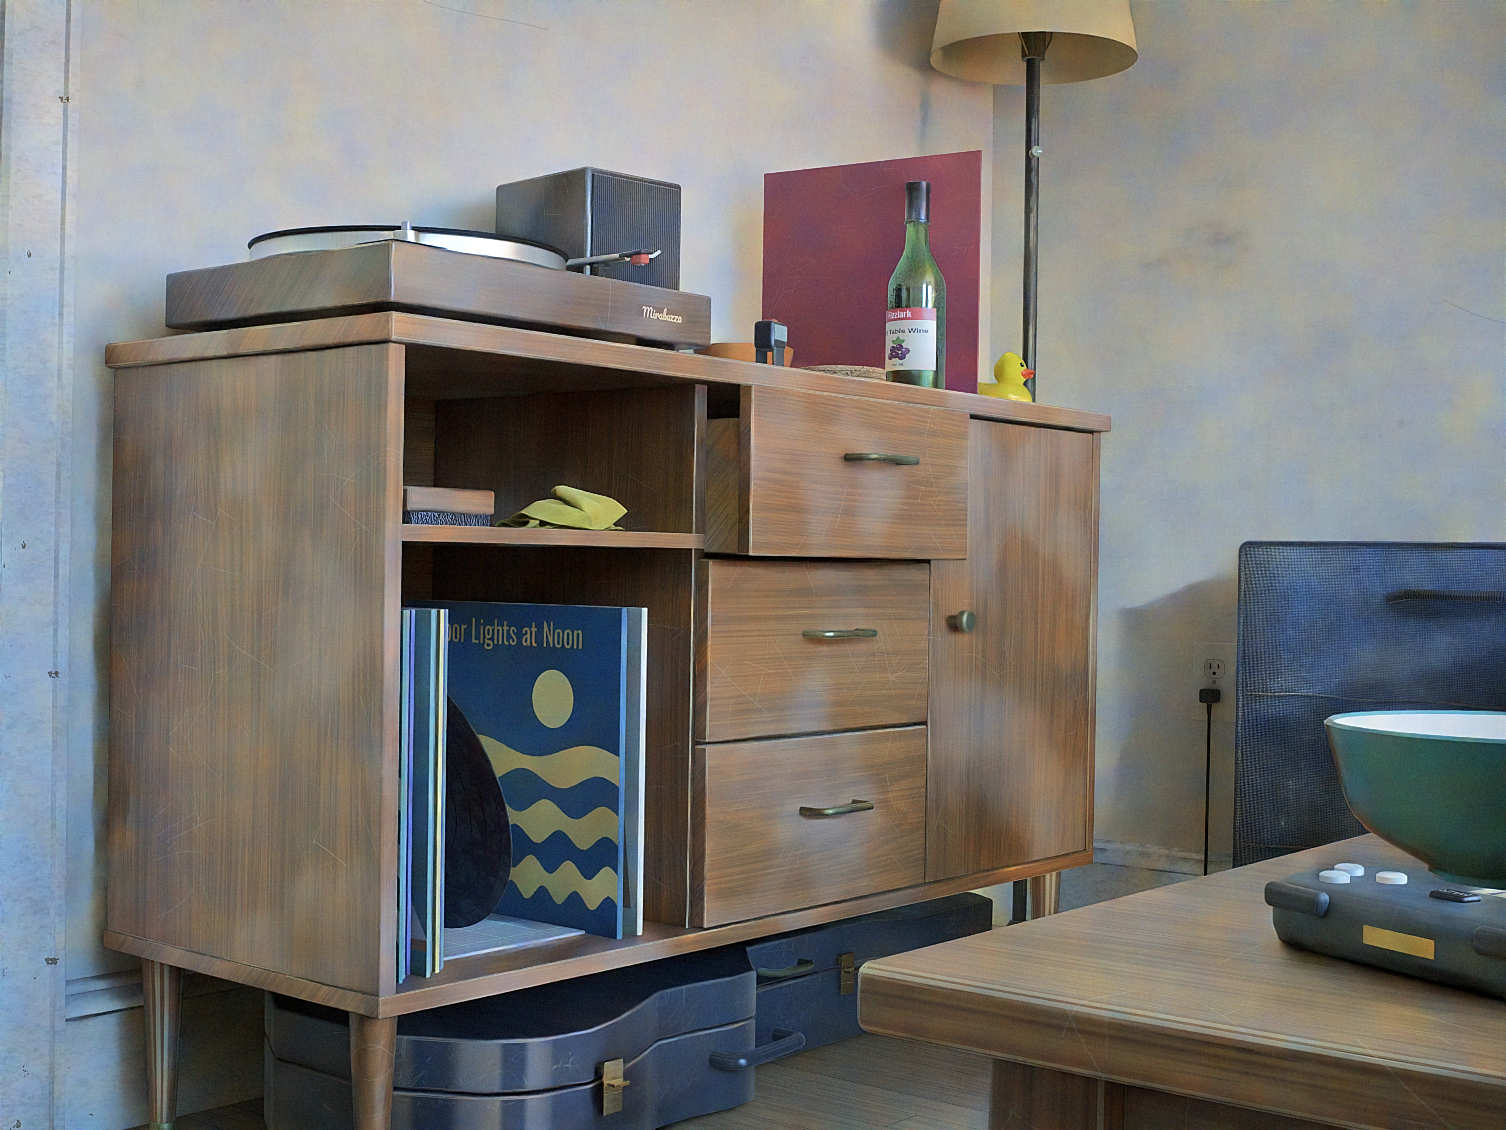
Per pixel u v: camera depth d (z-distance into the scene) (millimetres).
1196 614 2825
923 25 2904
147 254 1883
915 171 2411
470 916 1811
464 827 1767
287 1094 1769
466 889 1800
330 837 1602
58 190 1792
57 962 1799
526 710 1905
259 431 1669
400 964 1617
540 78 2291
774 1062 2165
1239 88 2786
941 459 2087
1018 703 2311
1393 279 2638
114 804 1810
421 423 2111
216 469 1709
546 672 1887
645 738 1919
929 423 2069
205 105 1931
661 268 2130
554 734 1879
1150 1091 607
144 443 1782
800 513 1899
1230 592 2791
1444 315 2593
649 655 1917
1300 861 871
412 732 1649
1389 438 2641
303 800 1626
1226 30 2799
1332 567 2479
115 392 1814
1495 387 2548
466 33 2199
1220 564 2801
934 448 2077
